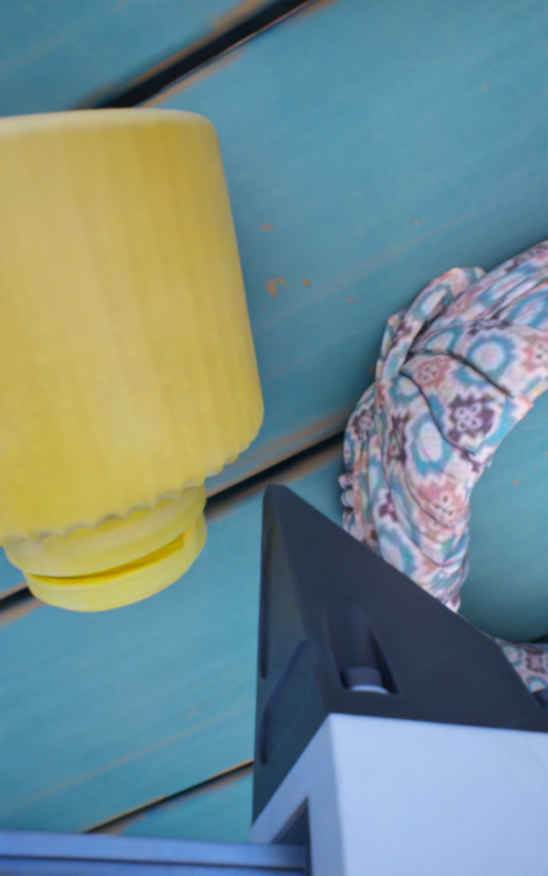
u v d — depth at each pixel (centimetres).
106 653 19.2
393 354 14.7
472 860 5.9
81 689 19.7
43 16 13.0
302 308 15.6
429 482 12.5
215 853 6.7
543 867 6.0
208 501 18.3
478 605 19.4
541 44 13.7
